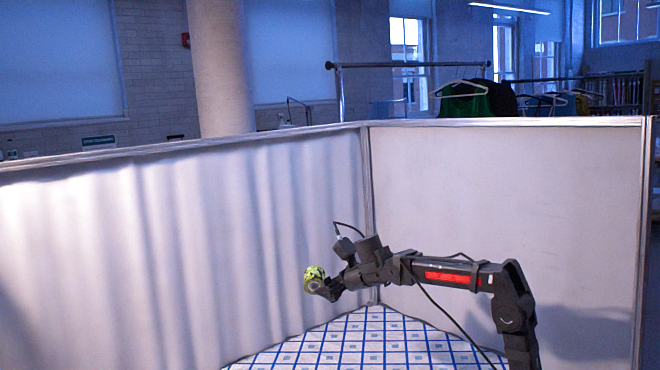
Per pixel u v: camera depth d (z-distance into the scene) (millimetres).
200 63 1833
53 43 4140
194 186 1326
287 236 1543
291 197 1534
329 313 1689
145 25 4590
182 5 4807
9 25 3917
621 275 1084
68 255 1151
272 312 1541
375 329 1603
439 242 1512
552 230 1199
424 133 1487
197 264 1357
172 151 1285
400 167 1593
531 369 857
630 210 1044
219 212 1386
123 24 4458
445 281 955
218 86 1831
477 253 1397
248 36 5380
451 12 7658
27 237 1085
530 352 861
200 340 1392
